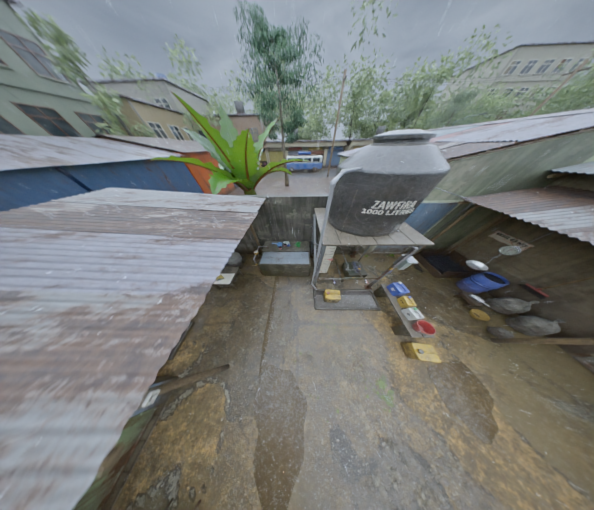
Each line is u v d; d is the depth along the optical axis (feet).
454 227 9.795
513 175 6.728
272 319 8.111
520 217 5.411
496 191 7.444
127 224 4.600
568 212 5.181
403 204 4.117
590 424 4.919
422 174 3.397
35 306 2.369
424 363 6.364
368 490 4.053
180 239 4.190
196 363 6.515
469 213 8.030
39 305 2.377
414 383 5.839
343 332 7.476
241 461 4.461
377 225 4.925
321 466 4.367
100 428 1.426
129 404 1.584
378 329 7.567
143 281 2.886
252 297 9.318
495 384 5.772
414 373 6.093
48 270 2.920
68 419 1.456
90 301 2.504
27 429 1.395
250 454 4.560
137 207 5.742
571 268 6.462
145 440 4.804
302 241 10.972
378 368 6.250
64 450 1.323
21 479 1.213
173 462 4.467
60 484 1.207
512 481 4.120
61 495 1.162
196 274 3.159
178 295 2.690
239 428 4.986
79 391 1.612
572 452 4.485
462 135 8.773
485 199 6.939
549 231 7.029
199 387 5.857
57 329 2.102
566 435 4.745
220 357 6.685
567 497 3.922
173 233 4.465
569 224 4.747
